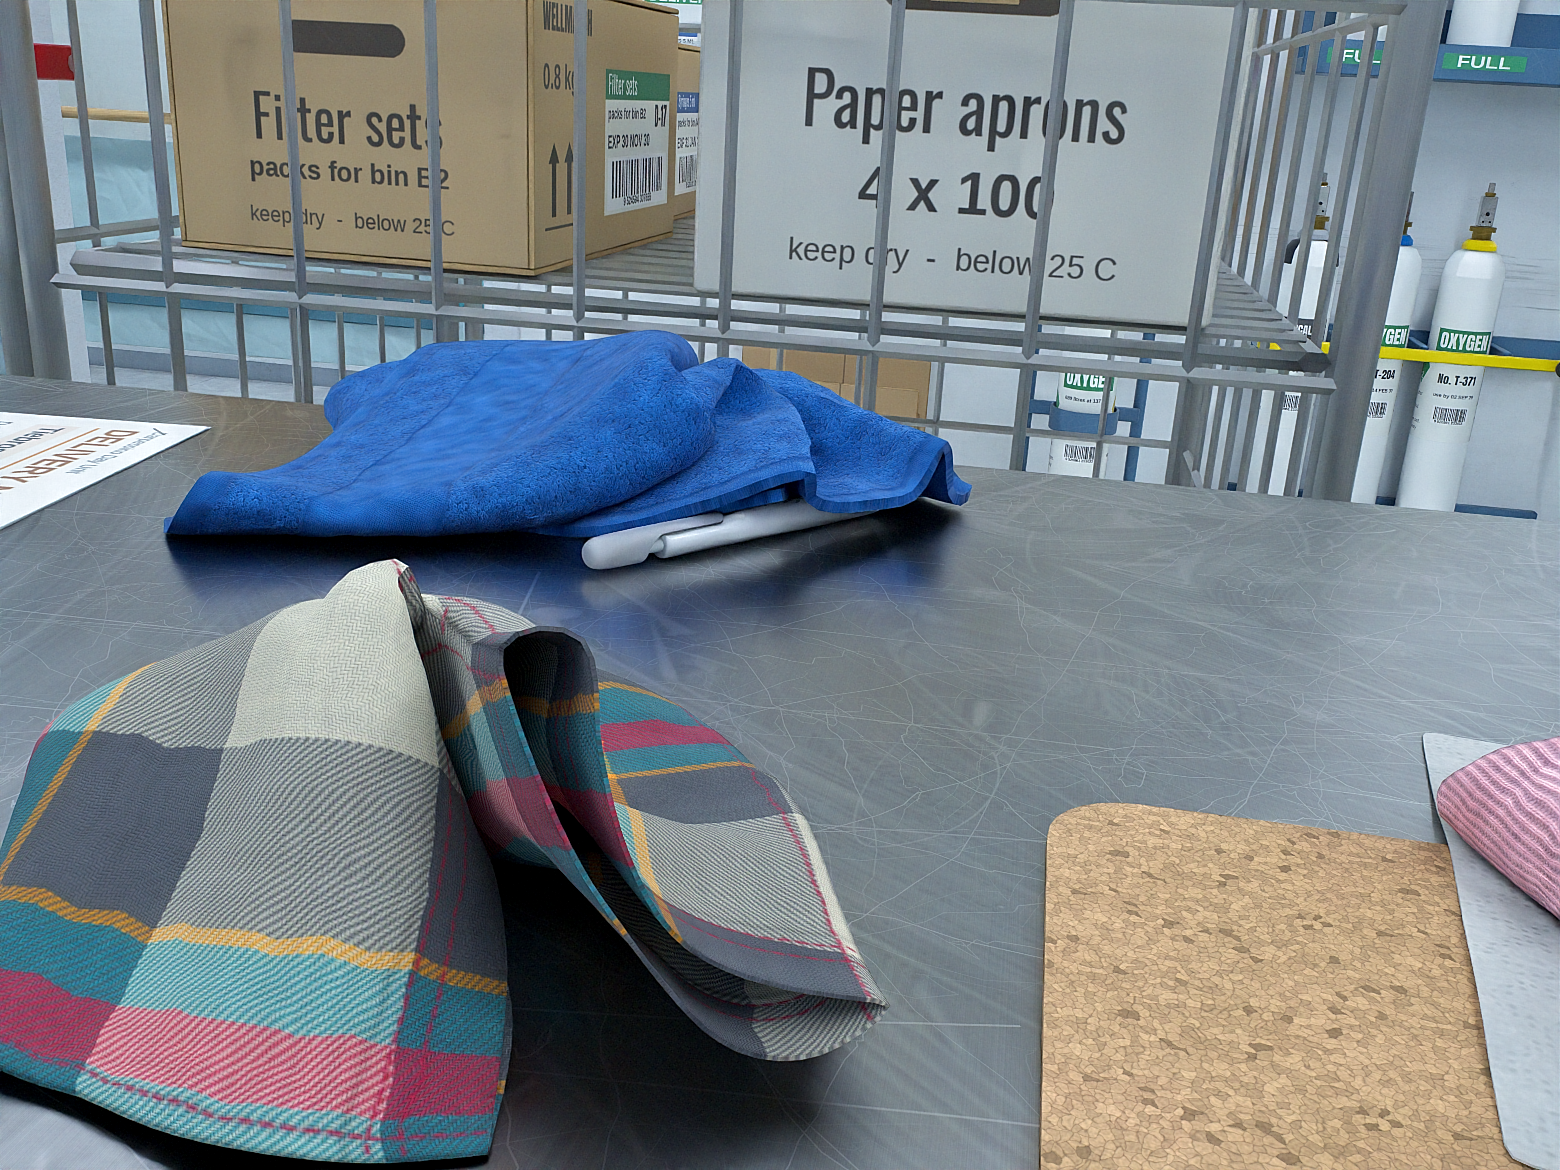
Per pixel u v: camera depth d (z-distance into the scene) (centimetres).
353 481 46.4
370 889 21.4
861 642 39.4
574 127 78.5
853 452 51.9
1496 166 251.1
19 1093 20.6
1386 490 272.2
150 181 502.5
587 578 43.3
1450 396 252.5
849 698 35.7
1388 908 26.8
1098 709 35.9
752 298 85.0
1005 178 79.2
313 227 88.3
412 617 24.3
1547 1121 21.1
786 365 283.7
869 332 79.3
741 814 27.3
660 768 29.9
